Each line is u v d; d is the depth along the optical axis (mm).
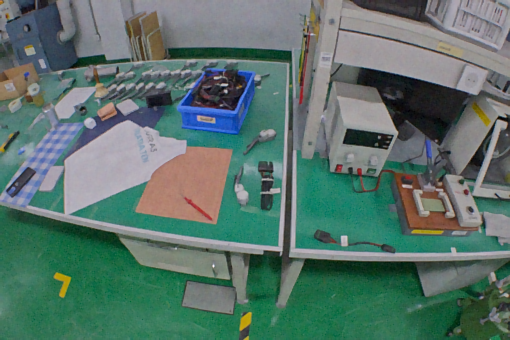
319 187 820
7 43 2778
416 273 1414
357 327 1222
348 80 1253
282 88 1221
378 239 697
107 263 1418
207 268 985
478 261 875
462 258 663
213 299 1327
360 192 806
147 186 804
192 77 1271
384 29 539
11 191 763
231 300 1328
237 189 763
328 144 910
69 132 998
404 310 1264
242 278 1021
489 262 927
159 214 737
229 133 973
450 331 1114
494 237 683
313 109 752
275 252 685
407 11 536
